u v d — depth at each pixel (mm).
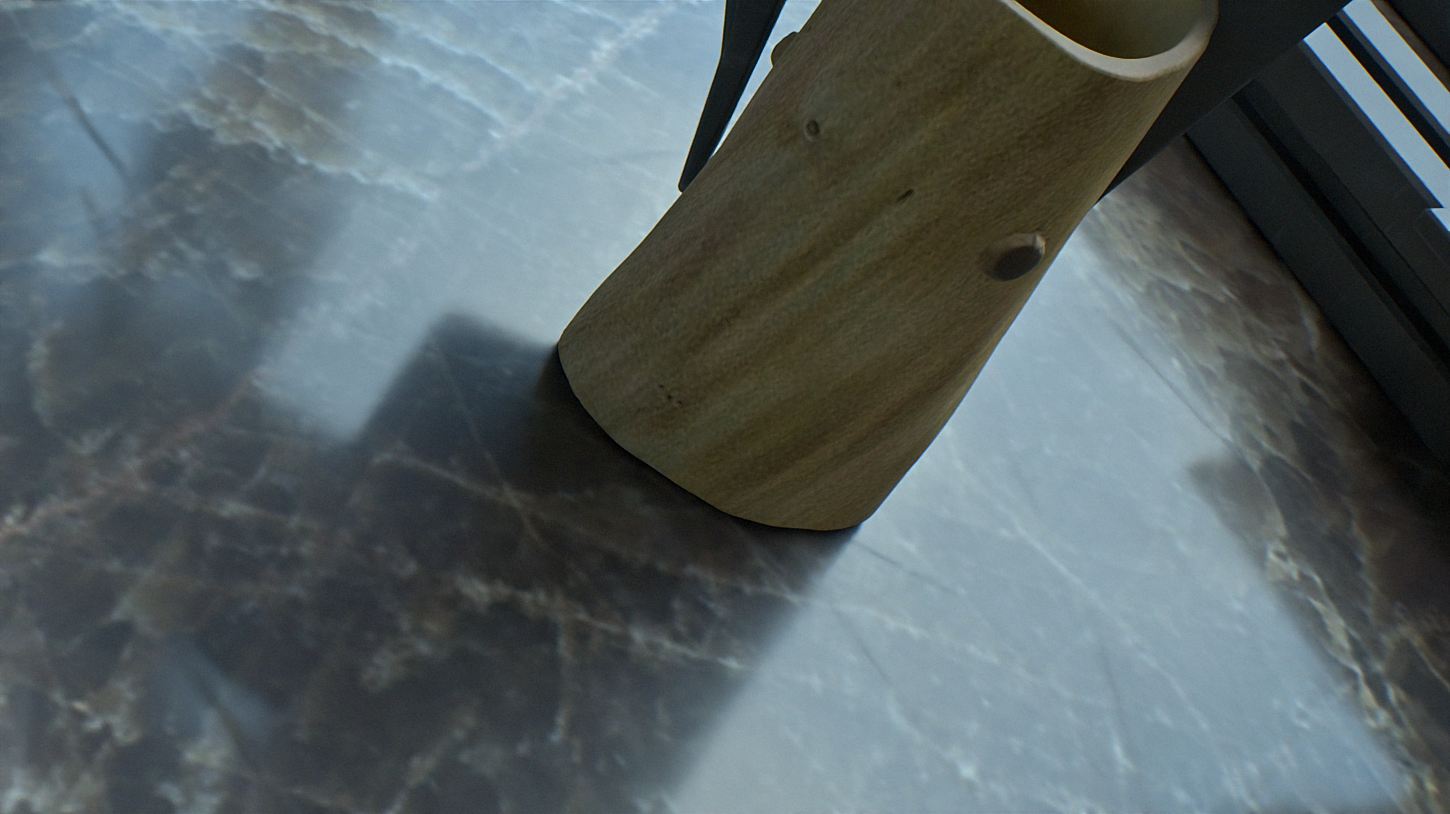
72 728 422
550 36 601
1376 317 624
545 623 475
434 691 454
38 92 524
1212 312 621
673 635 484
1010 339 585
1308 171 647
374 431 493
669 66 610
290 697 442
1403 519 592
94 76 534
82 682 429
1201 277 630
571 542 491
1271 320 628
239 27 562
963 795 483
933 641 508
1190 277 628
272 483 474
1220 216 652
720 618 492
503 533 487
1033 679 511
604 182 571
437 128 563
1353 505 589
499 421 507
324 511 474
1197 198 654
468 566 478
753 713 478
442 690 455
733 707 477
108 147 521
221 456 474
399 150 553
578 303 540
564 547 490
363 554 470
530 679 464
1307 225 640
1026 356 583
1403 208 617
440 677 457
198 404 481
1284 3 455
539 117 579
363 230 531
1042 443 563
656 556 497
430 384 507
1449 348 615
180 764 424
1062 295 604
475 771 445
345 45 571
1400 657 557
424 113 565
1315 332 631
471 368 514
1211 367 606
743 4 503
